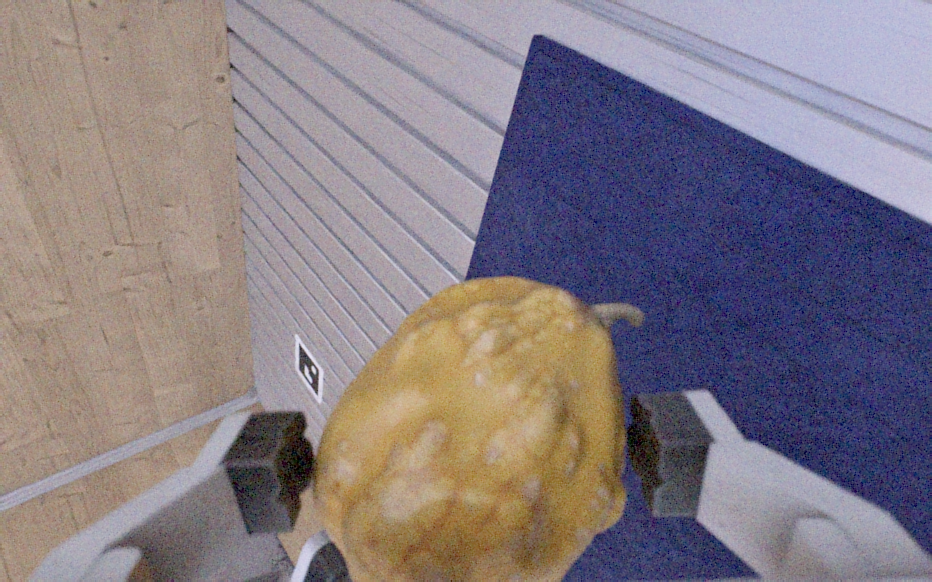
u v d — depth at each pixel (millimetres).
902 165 203
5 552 834
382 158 496
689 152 261
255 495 91
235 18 636
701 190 262
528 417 87
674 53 256
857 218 217
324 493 94
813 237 231
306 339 792
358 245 570
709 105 251
